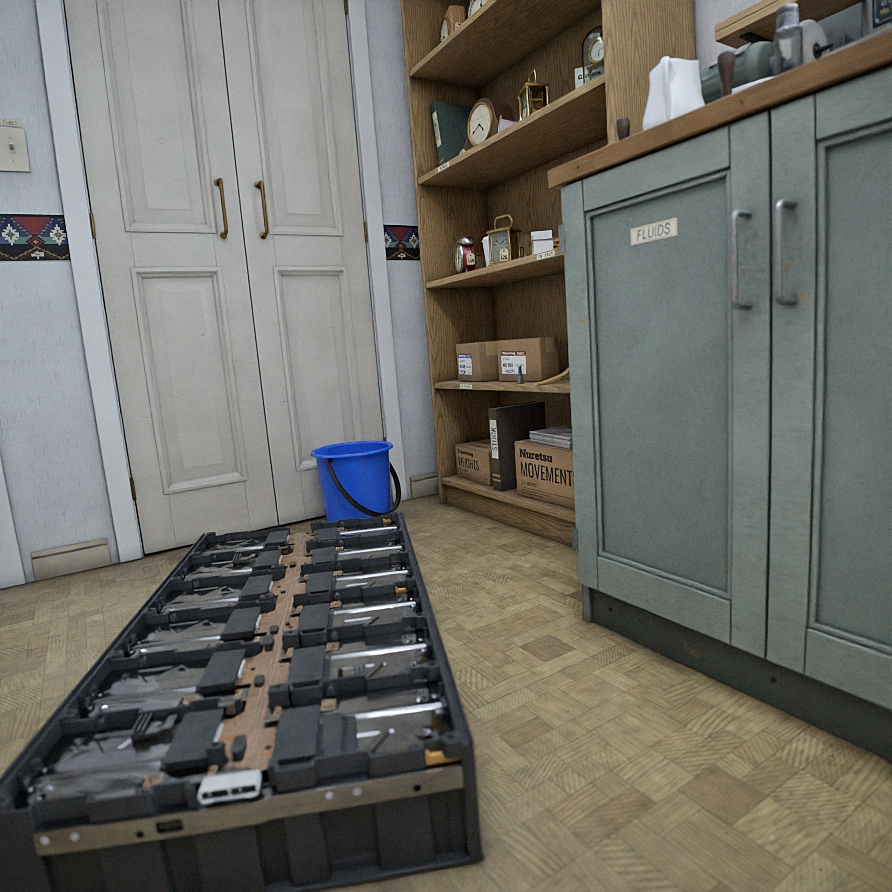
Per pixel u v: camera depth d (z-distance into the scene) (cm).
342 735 67.1
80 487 173.5
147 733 70.3
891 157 64.4
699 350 89.3
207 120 181.5
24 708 103.2
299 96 195.7
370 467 189.1
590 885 61.8
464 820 66.0
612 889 61.1
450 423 218.8
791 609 81.5
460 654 112.2
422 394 230.9
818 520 77.1
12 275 159.7
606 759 80.8
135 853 59.5
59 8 157.4
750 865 62.3
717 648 95.9
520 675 103.5
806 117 70.3
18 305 161.1
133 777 63.6
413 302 225.0
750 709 88.6
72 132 162.4
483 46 179.8
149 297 179.4
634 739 84.4
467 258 196.5
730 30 121.1
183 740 67.8
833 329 72.6
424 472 234.8
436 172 191.9
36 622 140.1
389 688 77.9
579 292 107.0
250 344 195.3
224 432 194.7
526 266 167.2
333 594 108.8
